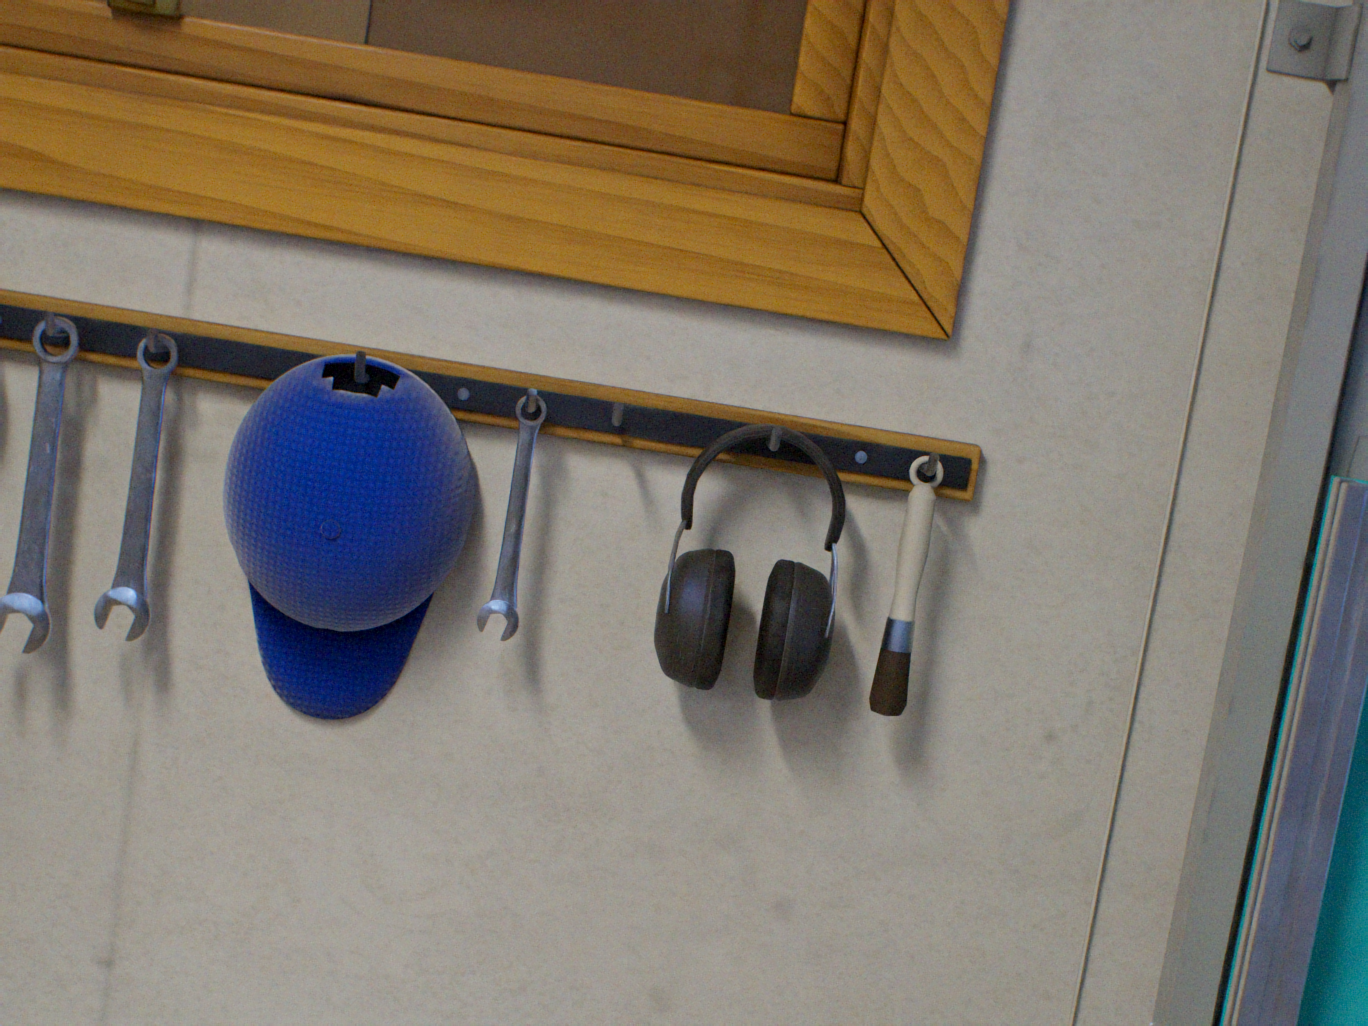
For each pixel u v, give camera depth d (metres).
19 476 2.094
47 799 2.145
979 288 2.083
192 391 2.084
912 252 2.057
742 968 2.186
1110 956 2.191
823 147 2.118
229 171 2.033
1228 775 2.068
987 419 2.103
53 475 2.035
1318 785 1.918
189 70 2.096
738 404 2.096
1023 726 2.152
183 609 2.118
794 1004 2.193
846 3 2.097
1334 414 2.017
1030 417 2.103
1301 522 2.031
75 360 2.078
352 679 2.123
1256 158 2.068
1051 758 2.157
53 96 2.020
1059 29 2.046
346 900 2.167
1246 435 2.110
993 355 2.093
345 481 1.980
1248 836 2.078
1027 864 2.174
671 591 2.038
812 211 2.049
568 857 2.164
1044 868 2.175
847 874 2.172
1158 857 2.175
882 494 2.113
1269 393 2.104
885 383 2.096
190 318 2.074
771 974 2.187
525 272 2.056
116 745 2.138
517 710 2.140
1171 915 2.185
